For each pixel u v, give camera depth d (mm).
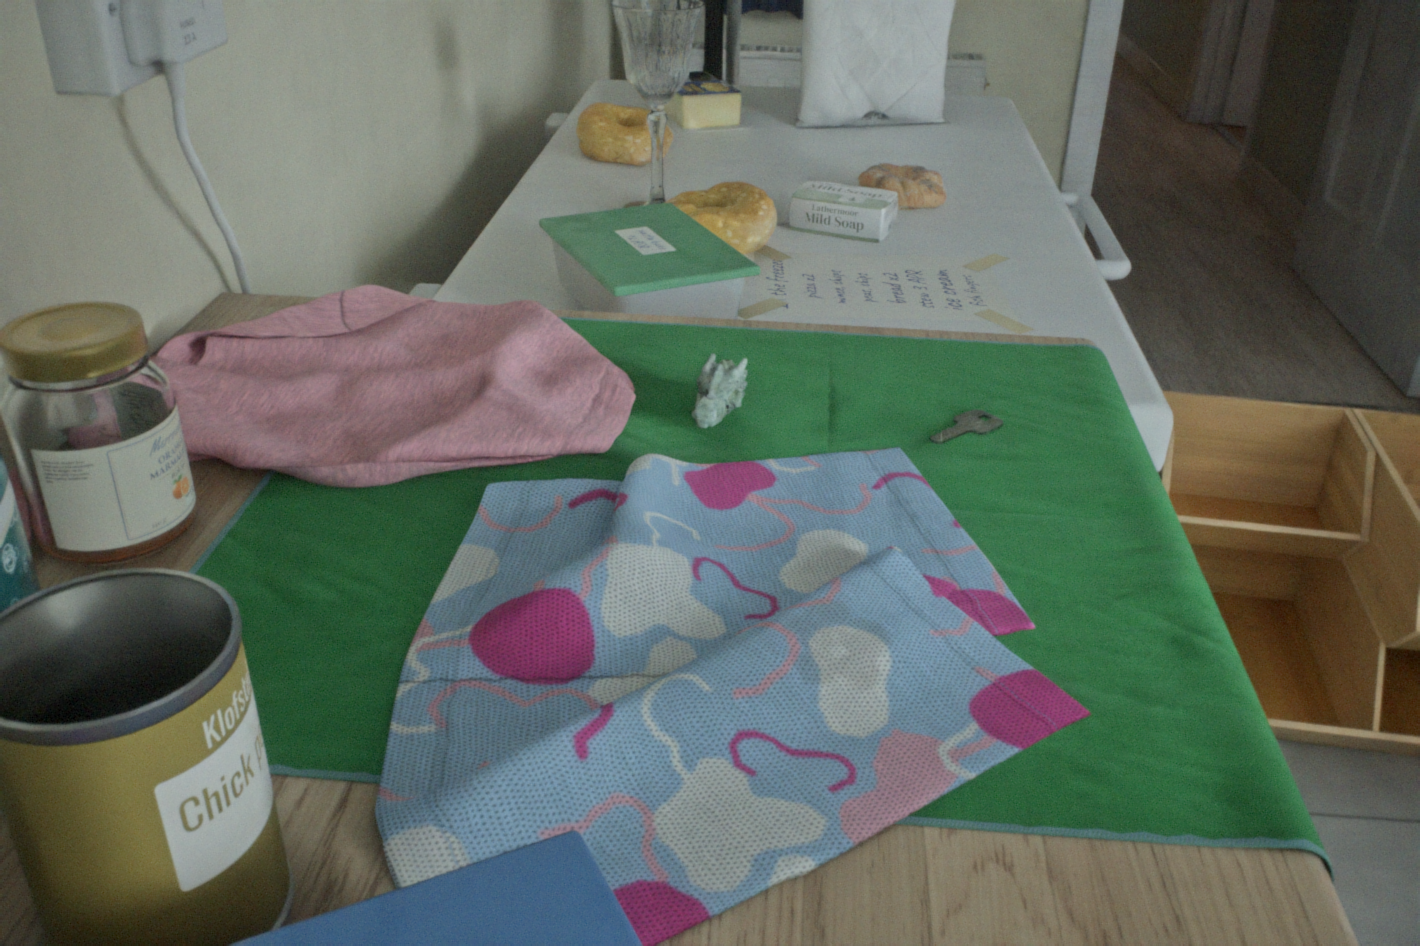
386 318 832
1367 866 1646
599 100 1623
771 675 502
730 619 553
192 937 373
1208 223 3947
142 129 759
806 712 493
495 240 1155
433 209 1363
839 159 1411
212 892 371
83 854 347
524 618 532
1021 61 2465
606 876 426
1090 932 413
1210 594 587
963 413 730
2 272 633
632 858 433
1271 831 450
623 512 586
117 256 740
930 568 591
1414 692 1939
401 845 430
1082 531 627
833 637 523
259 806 383
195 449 651
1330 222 3347
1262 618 2100
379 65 1166
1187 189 4258
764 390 757
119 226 740
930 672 520
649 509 604
